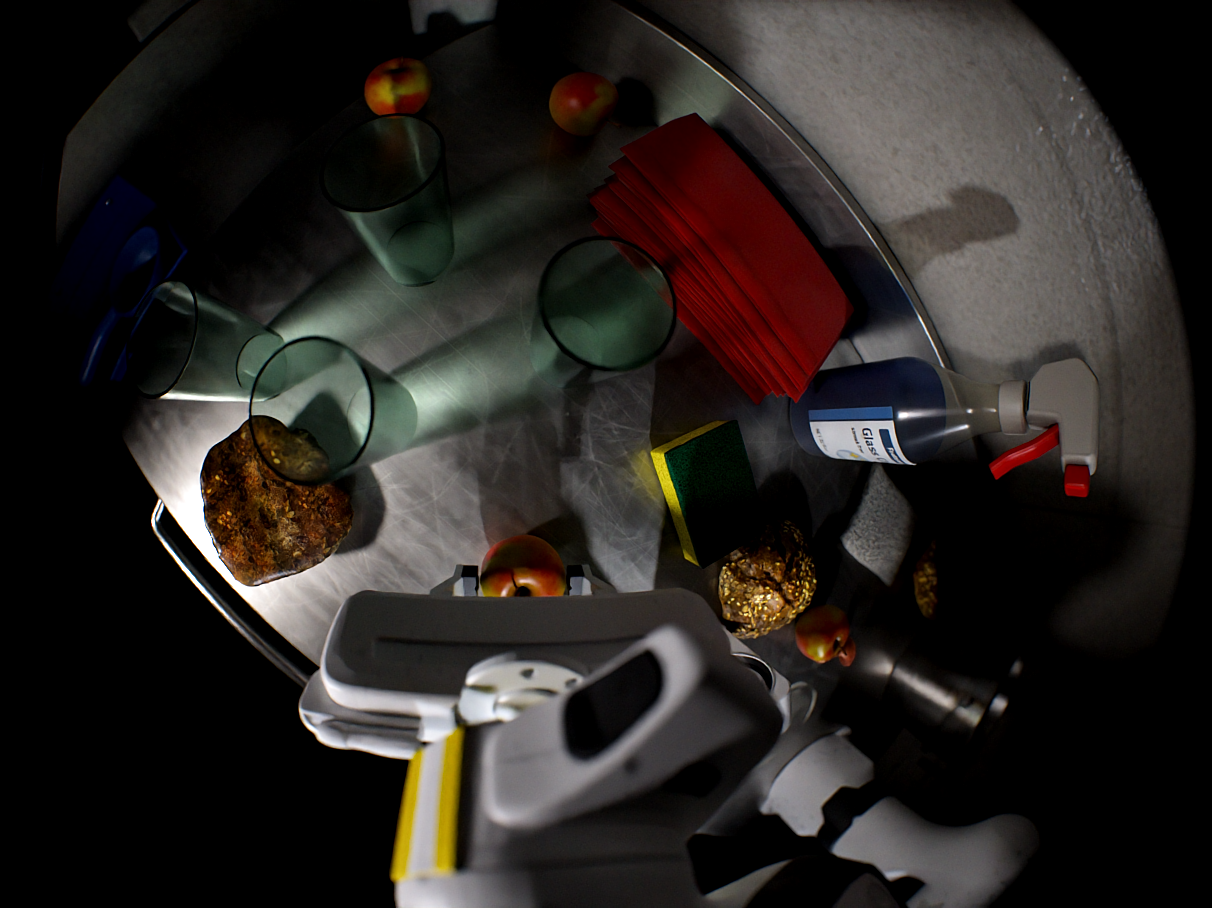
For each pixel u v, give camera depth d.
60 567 0.640
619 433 0.296
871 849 0.184
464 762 0.079
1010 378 0.213
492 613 0.176
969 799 0.406
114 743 0.439
